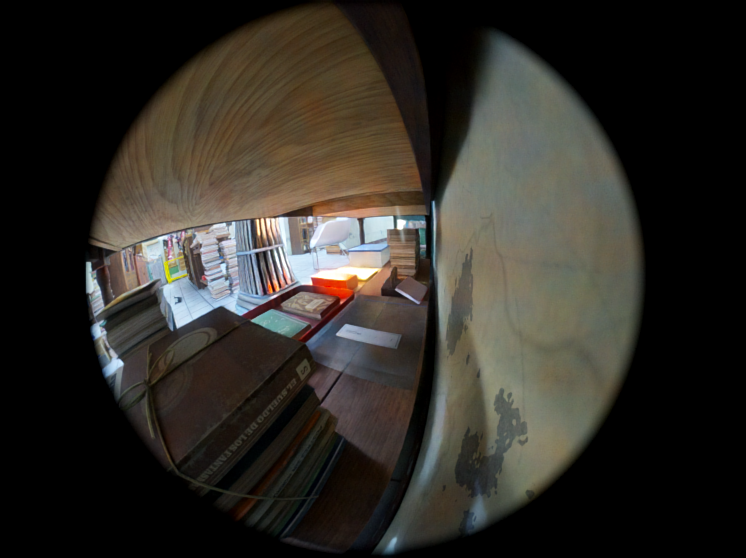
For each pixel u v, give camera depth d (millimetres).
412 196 647
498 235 93
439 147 320
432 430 175
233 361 67
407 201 663
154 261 1775
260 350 81
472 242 169
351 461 122
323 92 54
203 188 126
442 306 477
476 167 116
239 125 58
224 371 58
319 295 645
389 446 146
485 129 67
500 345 75
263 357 76
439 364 330
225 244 1339
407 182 304
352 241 3524
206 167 87
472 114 76
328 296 633
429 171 215
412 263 852
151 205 63
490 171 86
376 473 101
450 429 105
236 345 82
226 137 63
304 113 73
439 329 475
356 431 176
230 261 1433
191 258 1528
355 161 188
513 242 70
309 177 230
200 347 70
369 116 88
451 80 73
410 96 57
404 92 54
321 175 230
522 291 60
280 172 181
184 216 181
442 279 552
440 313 513
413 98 59
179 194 98
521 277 62
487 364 87
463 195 194
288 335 389
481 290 132
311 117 80
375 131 113
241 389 50
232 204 258
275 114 64
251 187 203
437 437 132
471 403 88
